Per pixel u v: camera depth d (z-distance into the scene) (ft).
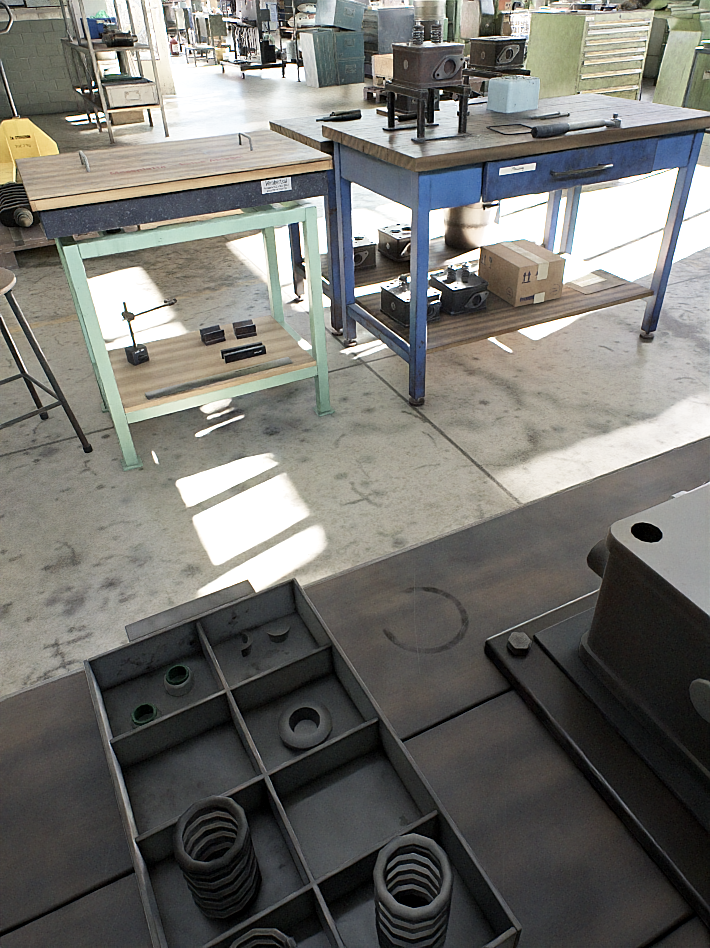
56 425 8.053
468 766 1.319
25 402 8.526
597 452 7.266
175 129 24.393
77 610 5.644
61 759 1.357
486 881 1.046
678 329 9.671
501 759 1.329
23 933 1.109
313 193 6.554
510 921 1.004
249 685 1.379
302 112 26.670
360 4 31.669
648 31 18.920
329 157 6.394
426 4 29.661
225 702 1.370
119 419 6.952
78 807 1.277
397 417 7.967
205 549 6.206
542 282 8.720
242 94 31.524
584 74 18.739
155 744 1.334
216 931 1.094
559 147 7.033
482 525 1.895
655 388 8.334
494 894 1.031
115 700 1.454
